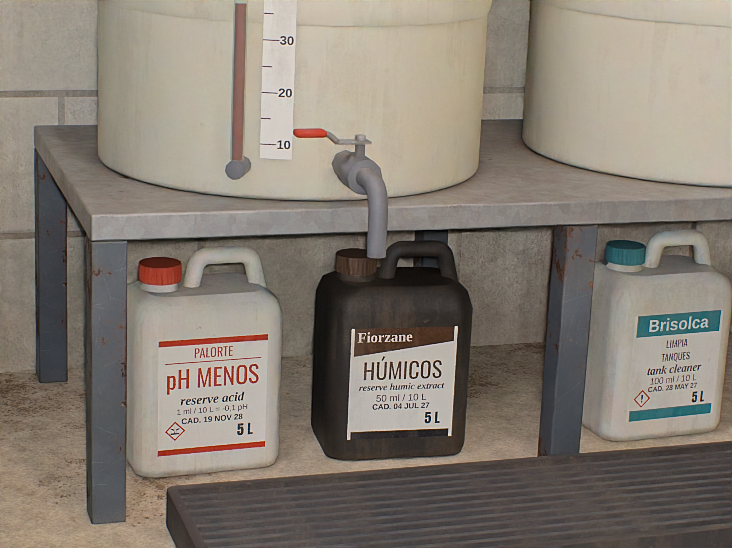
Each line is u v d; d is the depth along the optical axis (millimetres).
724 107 2007
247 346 1980
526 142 2230
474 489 1895
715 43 1989
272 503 1827
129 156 1928
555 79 2130
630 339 2132
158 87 1872
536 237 2540
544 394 2022
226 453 2008
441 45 1890
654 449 2021
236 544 1732
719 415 2227
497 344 2570
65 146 2112
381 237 1748
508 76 2456
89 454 1845
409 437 2076
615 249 2150
